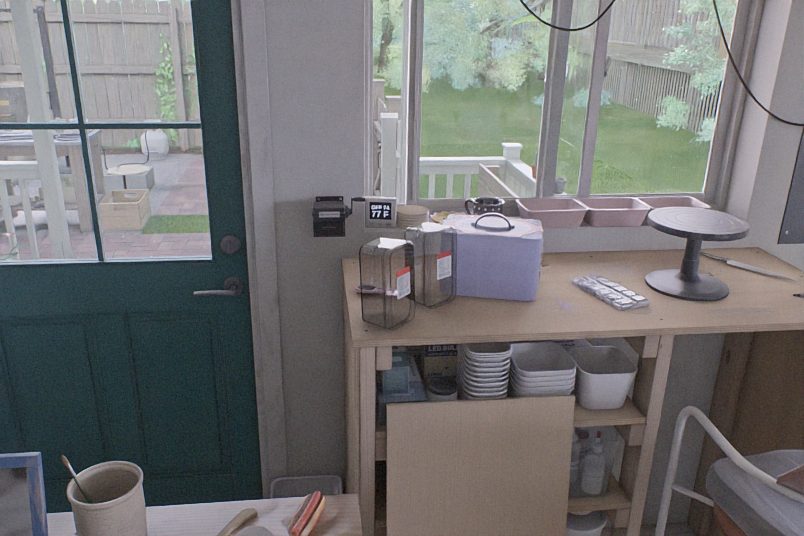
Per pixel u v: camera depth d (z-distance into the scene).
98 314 2.196
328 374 2.217
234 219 2.137
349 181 1.999
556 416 1.709
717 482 1.582
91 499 1.373
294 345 2.166
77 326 2.205
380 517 1.779
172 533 1.431
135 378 2.294
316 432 2.289
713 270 2.027
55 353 2.229
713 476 1.601
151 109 8.852
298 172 1.972
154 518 1.471
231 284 2.212
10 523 1.283
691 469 2.537
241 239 2.163
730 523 1.573
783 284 1.932
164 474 2.442
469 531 1.757
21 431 2.322
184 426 2.381
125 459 2.396
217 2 1.912
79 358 2.245
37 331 2.196
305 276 2.087
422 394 1.715
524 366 1.844
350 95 1.912
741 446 2.329
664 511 1.794
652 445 1.786
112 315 2.202
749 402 2.279
